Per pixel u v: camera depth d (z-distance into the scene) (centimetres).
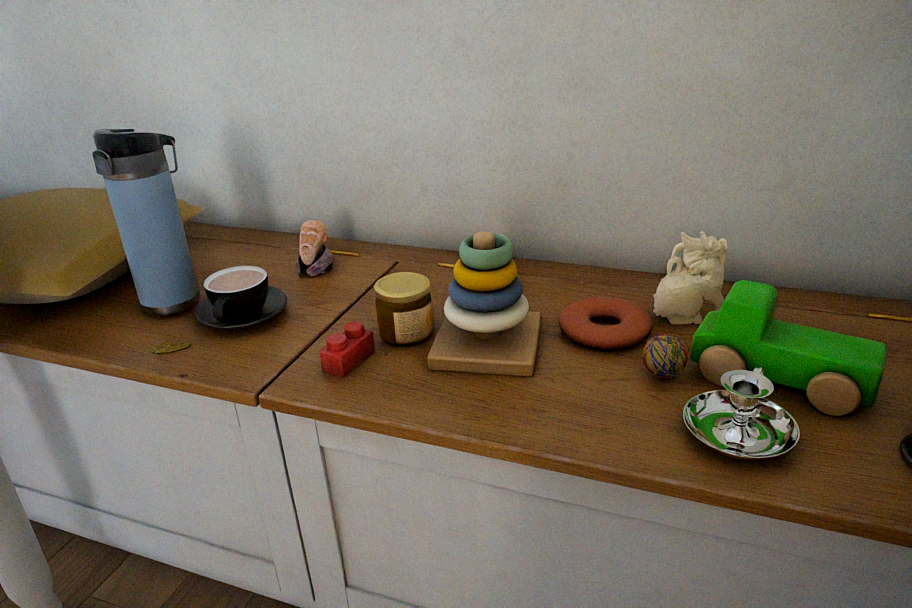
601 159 95.4
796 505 58.5
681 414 70.2
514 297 77.3
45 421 101.5
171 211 89.5
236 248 115.8
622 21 86.4
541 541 75.5
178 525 101.5
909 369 75.3
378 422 71.9
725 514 64.2
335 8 99.3
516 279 79.5
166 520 102.1
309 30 102.3
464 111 99.4
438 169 105.2
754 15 80.9
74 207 103.3
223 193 122.9
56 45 121.1
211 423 87.2
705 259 82.3
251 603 105.5
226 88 112.3
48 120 130.1
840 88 81.2
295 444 82.1
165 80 116.0
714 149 89.4
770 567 65.9
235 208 123.5
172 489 97.6
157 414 90.5
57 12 117.6
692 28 83.9
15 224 98.2
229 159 118.8
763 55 82.5
